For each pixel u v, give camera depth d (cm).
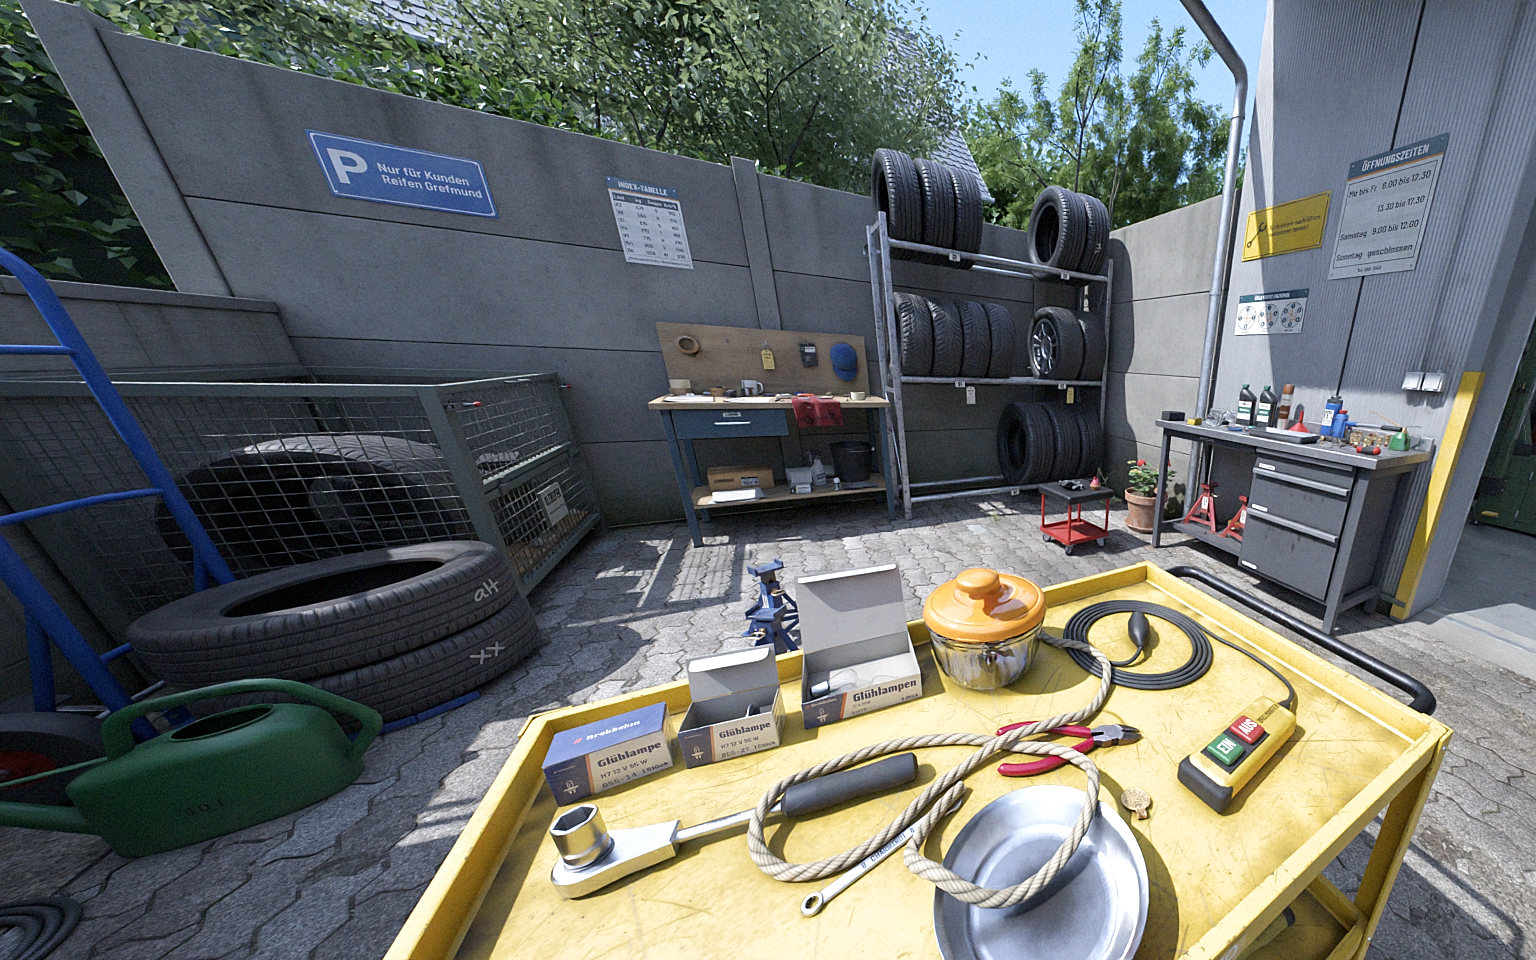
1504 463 359.9
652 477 296.8
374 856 104.5
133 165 181.4
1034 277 369.1
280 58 254.4
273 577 142.2
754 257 291.0
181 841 103.7
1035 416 362.5
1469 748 150.9
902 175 263.9
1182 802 42.3
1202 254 298.1
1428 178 192.3
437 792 119.7
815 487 313.6
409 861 103.7
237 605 132.4
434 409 162.8
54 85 219.2
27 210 227.8
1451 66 181.7
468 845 32.9
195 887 97.0
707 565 250.6
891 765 41.7
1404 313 207.1
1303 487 209.7
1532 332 533.6
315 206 205.8
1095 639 66.7
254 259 201.7
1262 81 245.7
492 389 249.4
